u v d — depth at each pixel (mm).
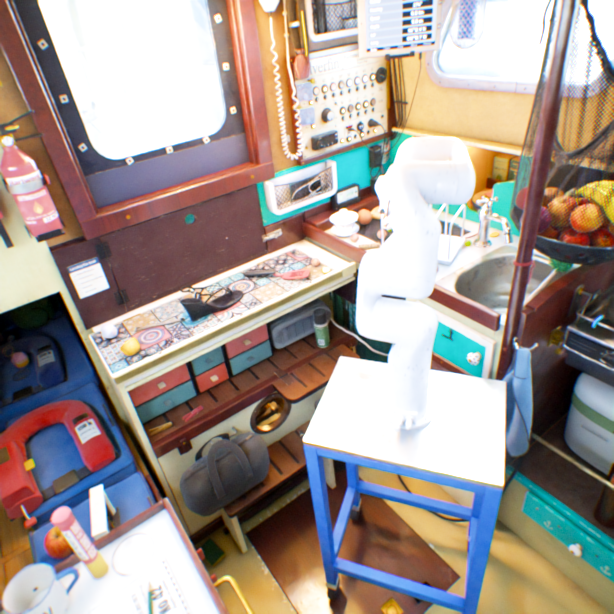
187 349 1368
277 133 1625
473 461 1015
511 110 1474
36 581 844
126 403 1331
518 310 1163
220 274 1711
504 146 1542
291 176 1720
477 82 1512
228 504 1570
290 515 1804
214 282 1675
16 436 1556
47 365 1855
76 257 1387
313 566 1634
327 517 1292
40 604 771
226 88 1493
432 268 929
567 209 1194
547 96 894
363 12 1363
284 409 1769
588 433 1465
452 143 988
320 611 1513
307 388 1587
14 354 1952
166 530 939
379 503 1804
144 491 1386
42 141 1218
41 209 1215
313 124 1673
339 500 1834
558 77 868
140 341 1416
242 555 1694
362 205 1899
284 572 1628
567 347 1251
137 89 1353
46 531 1314
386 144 1933
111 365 1334
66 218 1342
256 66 1465
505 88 1446
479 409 1134
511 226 1626
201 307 1462
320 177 1742
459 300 1299
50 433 1624
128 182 1435
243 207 1648
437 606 1487
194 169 1540
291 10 1445
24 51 1119
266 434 1749
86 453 1460
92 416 1594
